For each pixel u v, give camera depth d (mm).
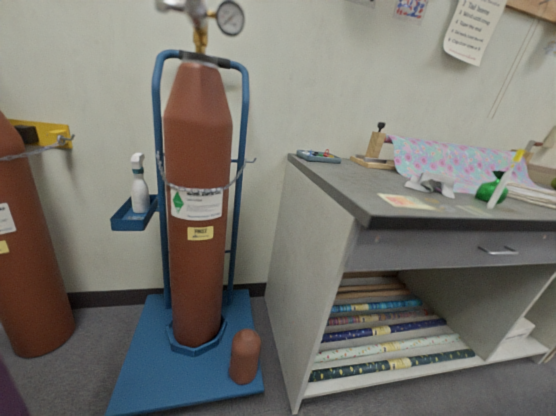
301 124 932
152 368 758
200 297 736
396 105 986
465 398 927
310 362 689
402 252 545
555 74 1093
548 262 708
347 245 524
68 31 672
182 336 805
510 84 1063
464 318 1054
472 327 1021
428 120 1049
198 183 581
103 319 1028
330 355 873
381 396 892
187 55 516
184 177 572
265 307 1213
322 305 618
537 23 969
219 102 546
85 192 863
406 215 464
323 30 811
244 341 702
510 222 538
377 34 854
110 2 666
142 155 726
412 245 542
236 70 804
